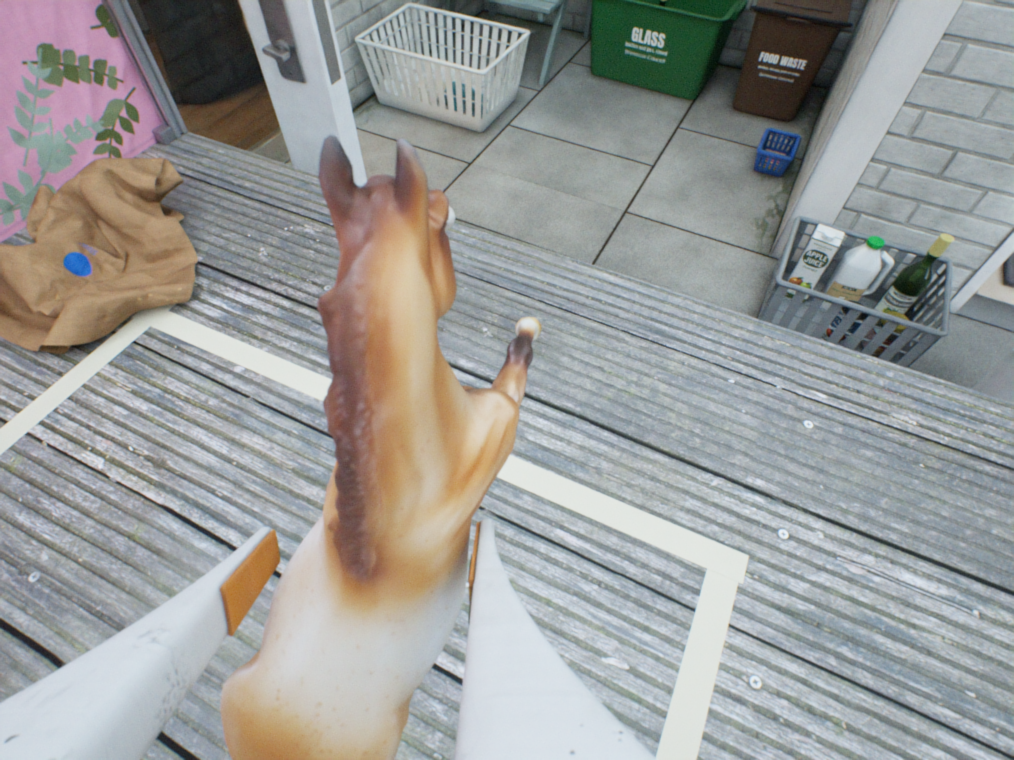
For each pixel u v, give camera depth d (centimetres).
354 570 13.0
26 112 63.8
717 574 43.8
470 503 14.1
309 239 66.9
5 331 56.4
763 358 56.6
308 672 13.9
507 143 219.4
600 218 192.4
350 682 13.9
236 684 14.4
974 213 146.1
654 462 49.6
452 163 211.1
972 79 127.2
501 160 212.5
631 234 187.5
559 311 60.2
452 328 58.7
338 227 9.9
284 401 53.1
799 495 47.8
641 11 222.1
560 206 196.2
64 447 50.0
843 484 48.4
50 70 64.4
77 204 61.7
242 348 56.9
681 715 38.2
